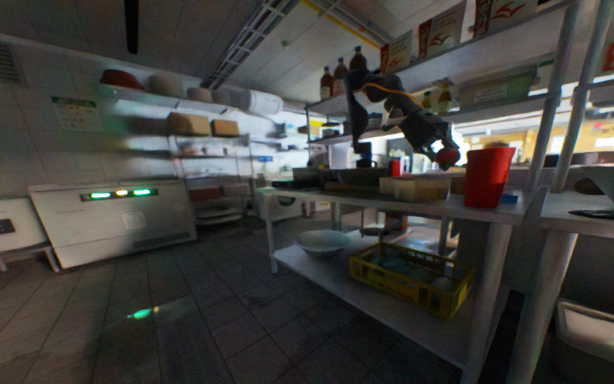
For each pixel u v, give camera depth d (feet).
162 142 8.223
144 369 2.614
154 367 2.636
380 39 6.207
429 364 2.528
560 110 17.735
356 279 3.473
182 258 6.027
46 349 2.984
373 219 9.624
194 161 9.063
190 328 3.493
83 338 3.161
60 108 6.409
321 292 4.098
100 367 2.667
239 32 5.415
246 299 3.964
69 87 6.477
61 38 5.781
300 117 12.280
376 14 5.357
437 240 6.636
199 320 3.452
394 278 2.902
